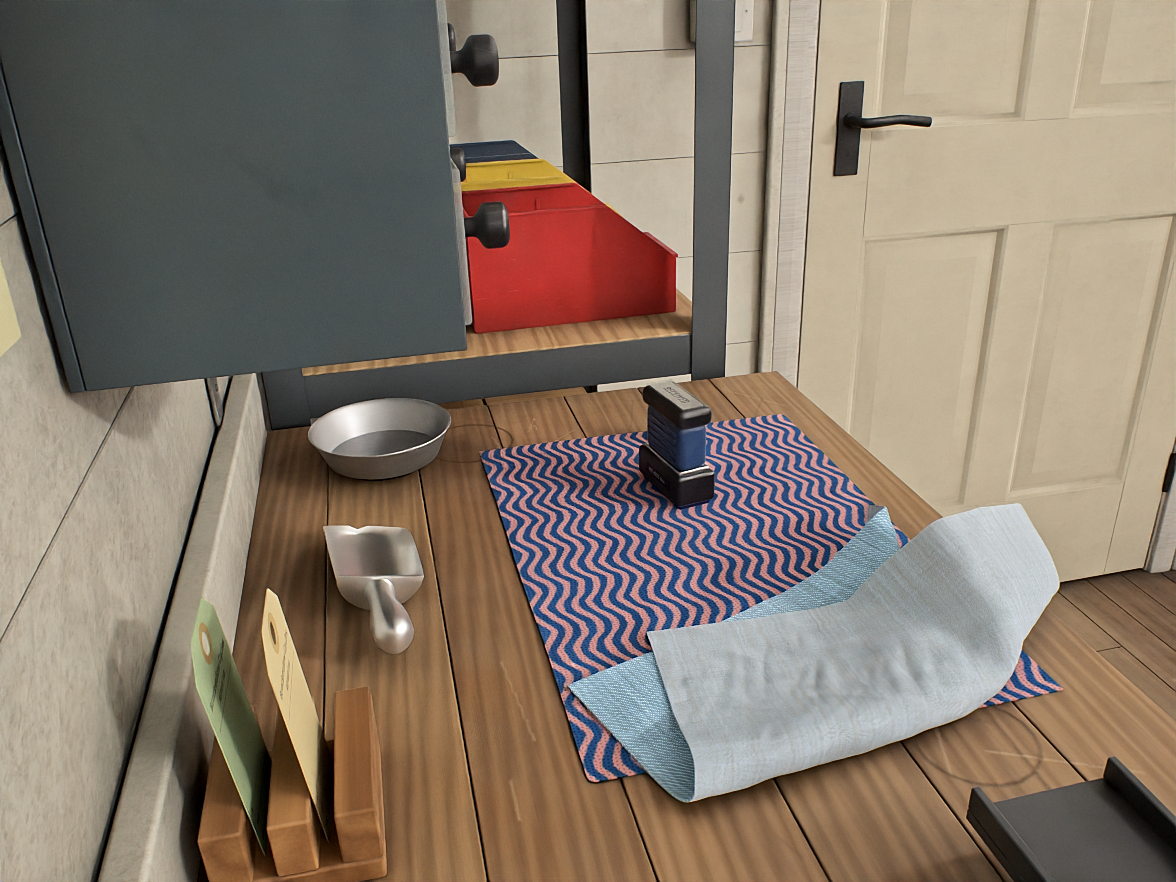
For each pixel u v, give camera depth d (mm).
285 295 387
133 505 463
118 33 337
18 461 330
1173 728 475
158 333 382
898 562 553
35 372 357
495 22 1418
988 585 518
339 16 350
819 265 1696
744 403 855
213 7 340
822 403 1813
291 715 395
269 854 410
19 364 342
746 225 1635
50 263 362
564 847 423
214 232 371
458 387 881
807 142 1586
